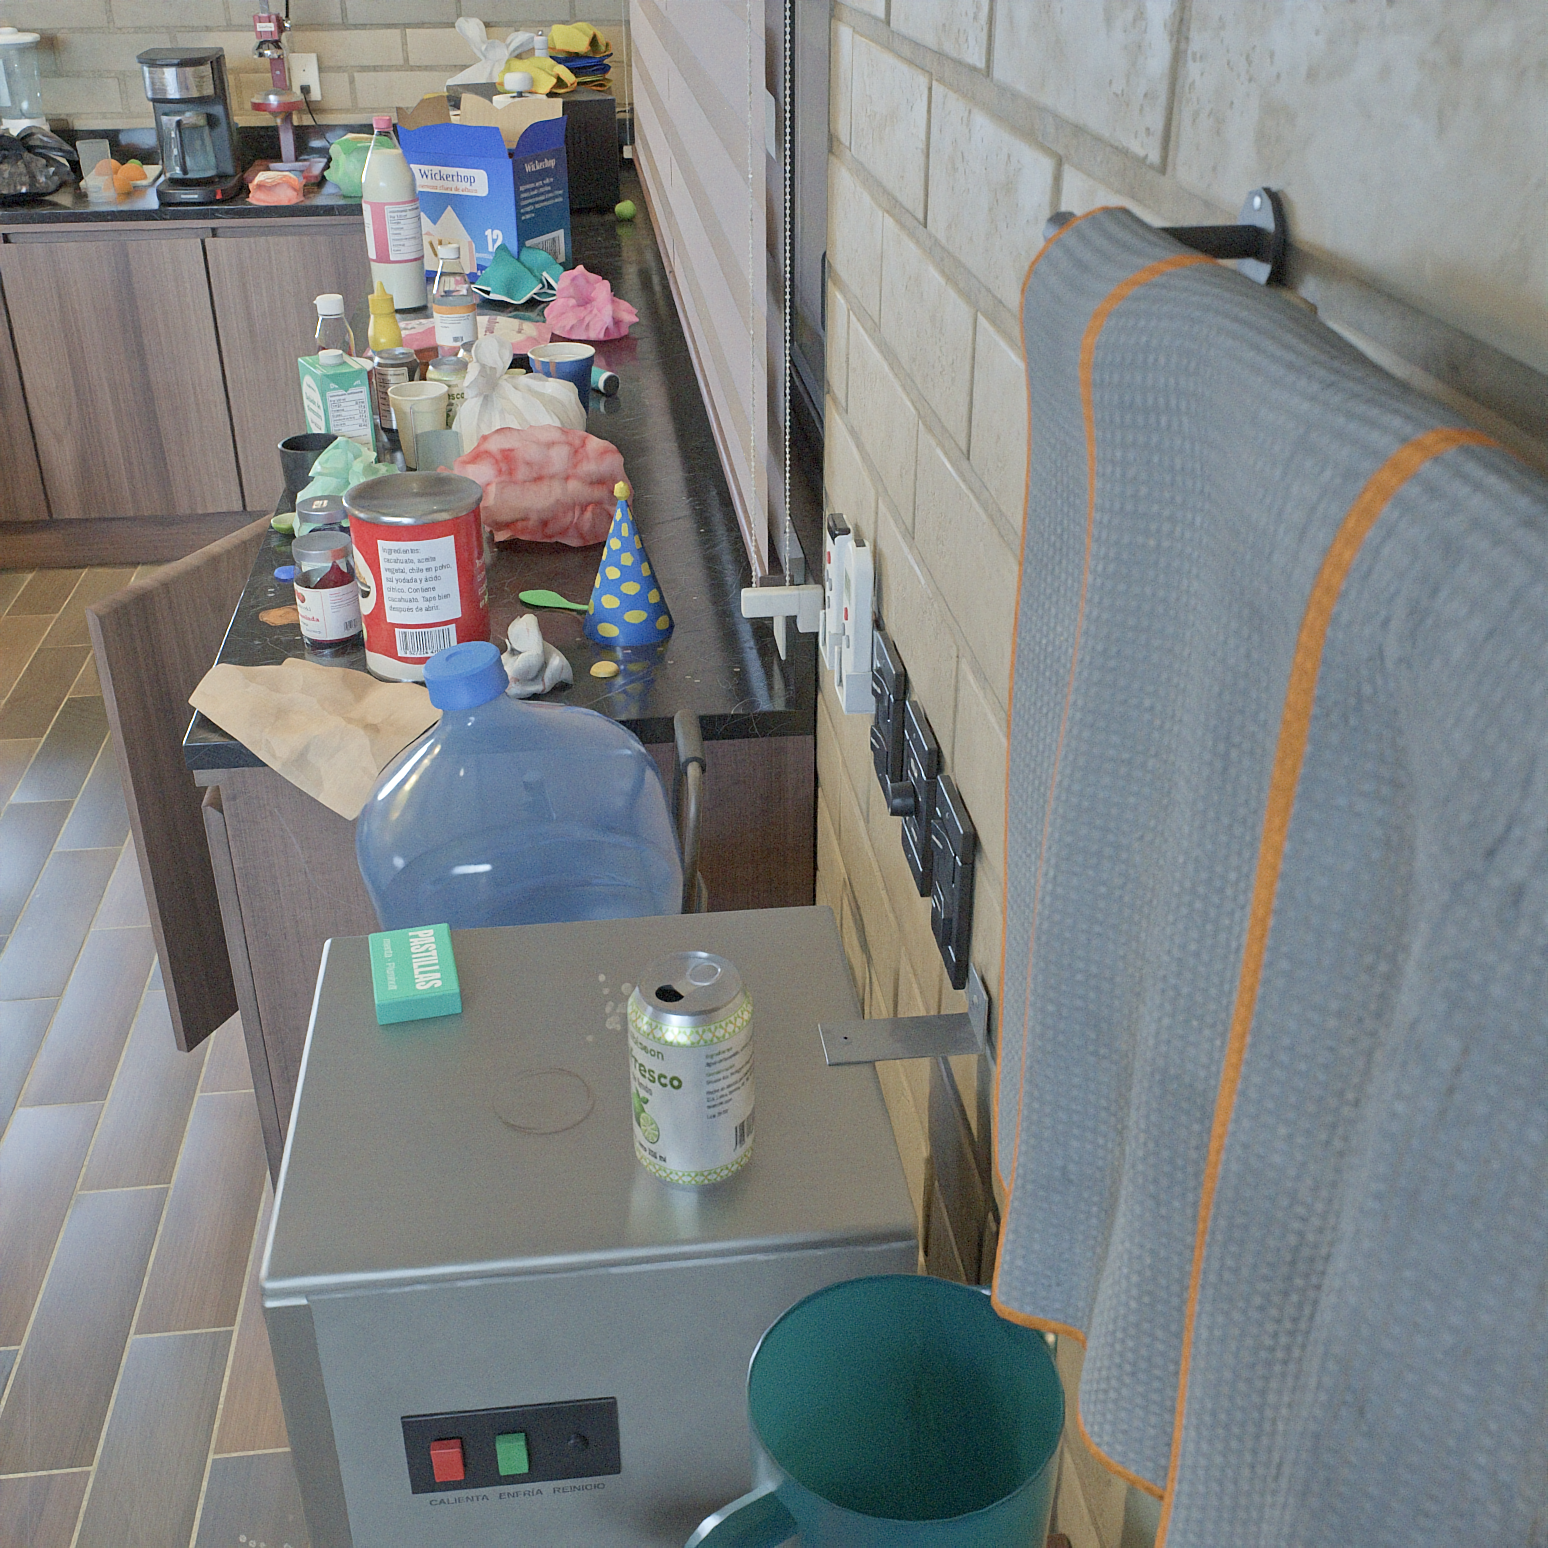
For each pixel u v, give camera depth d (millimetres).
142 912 3114
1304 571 351
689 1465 982
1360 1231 319
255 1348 2213
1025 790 590
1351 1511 343
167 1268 2337
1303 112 529
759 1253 913
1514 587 284
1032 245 842
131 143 4639
